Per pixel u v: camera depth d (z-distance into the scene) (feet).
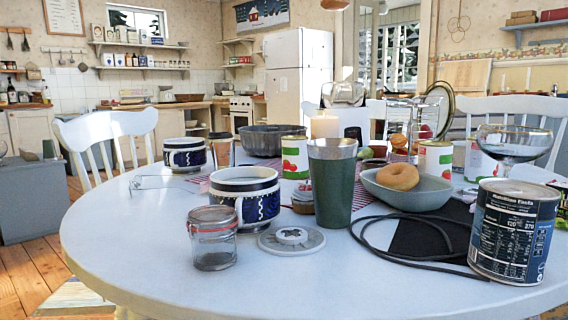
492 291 1.451
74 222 2.327
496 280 1.507
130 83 16.895
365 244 1.863
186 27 18.441
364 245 1.868
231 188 1.941
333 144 2.219
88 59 15.606
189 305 1.409
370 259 1.734
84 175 3.415
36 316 5.453
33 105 13.350
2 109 12.965
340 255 1.781
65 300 5.841
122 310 3.819
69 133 3.253
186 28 18.448
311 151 2.022
